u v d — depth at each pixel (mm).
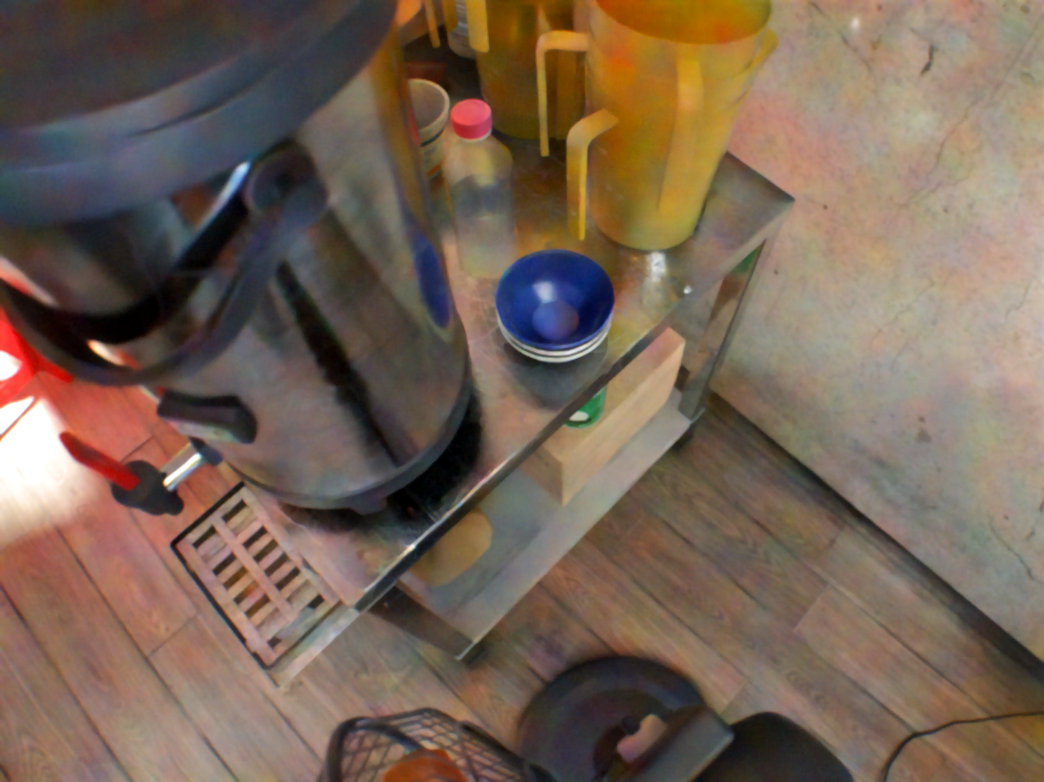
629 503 1432
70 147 181
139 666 1116
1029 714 1185
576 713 1200
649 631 1310
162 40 184
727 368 1476
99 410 1337
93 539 1209
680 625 1324
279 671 625
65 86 173
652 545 1395
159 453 1317
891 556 1451
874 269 995
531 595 1311
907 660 1343
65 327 301
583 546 1374
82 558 1188
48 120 173
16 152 176
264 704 1127
